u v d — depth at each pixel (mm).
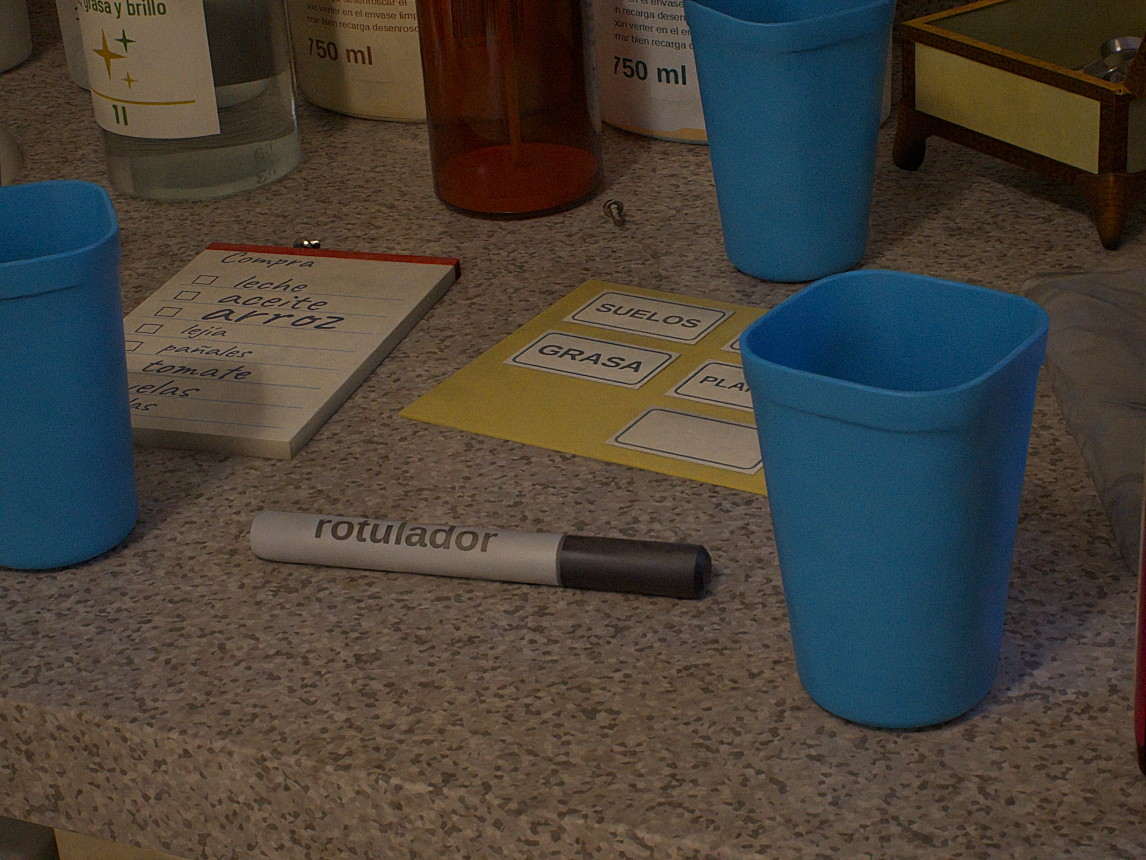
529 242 911
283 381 795
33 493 685
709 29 823
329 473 748
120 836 646
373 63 1031
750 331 579
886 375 615
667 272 876
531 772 595
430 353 825
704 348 810
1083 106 858
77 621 676
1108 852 551
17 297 656
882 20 818
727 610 658
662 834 568
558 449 751
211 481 749
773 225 842
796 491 575
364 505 728
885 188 937
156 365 814
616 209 921
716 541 693
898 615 576
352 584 685
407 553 681
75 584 695
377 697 630
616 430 759
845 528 570
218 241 933
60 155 1037
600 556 665
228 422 770
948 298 599
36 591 693
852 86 823
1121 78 889
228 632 665
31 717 640
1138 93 832
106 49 951
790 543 585
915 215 910
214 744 616
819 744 597
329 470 750
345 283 868
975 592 580
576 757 599
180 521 726
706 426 756
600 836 575
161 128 956
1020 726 599
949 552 568
